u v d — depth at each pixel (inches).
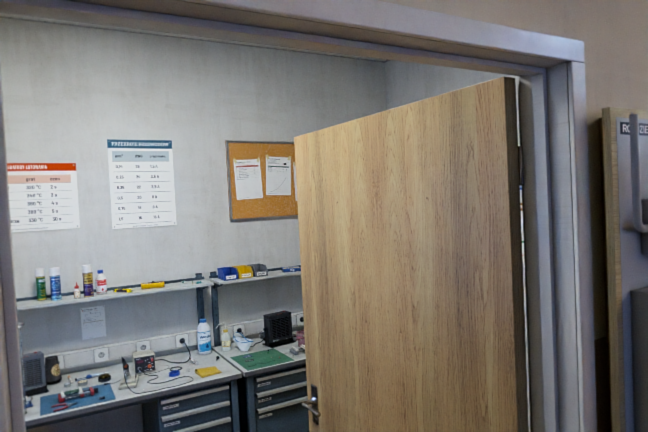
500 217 44.62
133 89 131.87
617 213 39.73
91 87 126.79
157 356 134.89
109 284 128.90
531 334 44.58
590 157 41.72
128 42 131.24
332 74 162.54
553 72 41.20
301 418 127.72
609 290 40.12
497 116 44.27
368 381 63.50
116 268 129.75
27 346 119.67
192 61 139.71
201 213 140.97
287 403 124.61
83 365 123.83
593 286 41.92
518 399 44.37
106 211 128.56
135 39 132.11
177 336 134.91
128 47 131.24
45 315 121.60
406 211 55.42
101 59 127.96
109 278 128.90
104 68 128.32
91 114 126.80
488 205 45.69
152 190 134.10
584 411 40.55
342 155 65.61
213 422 115.31
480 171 46.26
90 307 126.55
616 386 40.04
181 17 26.63
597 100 42.24
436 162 51.03
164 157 135.68
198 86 140.56
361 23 29.59
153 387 111.15
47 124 121.86
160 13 26.10
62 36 123.47
